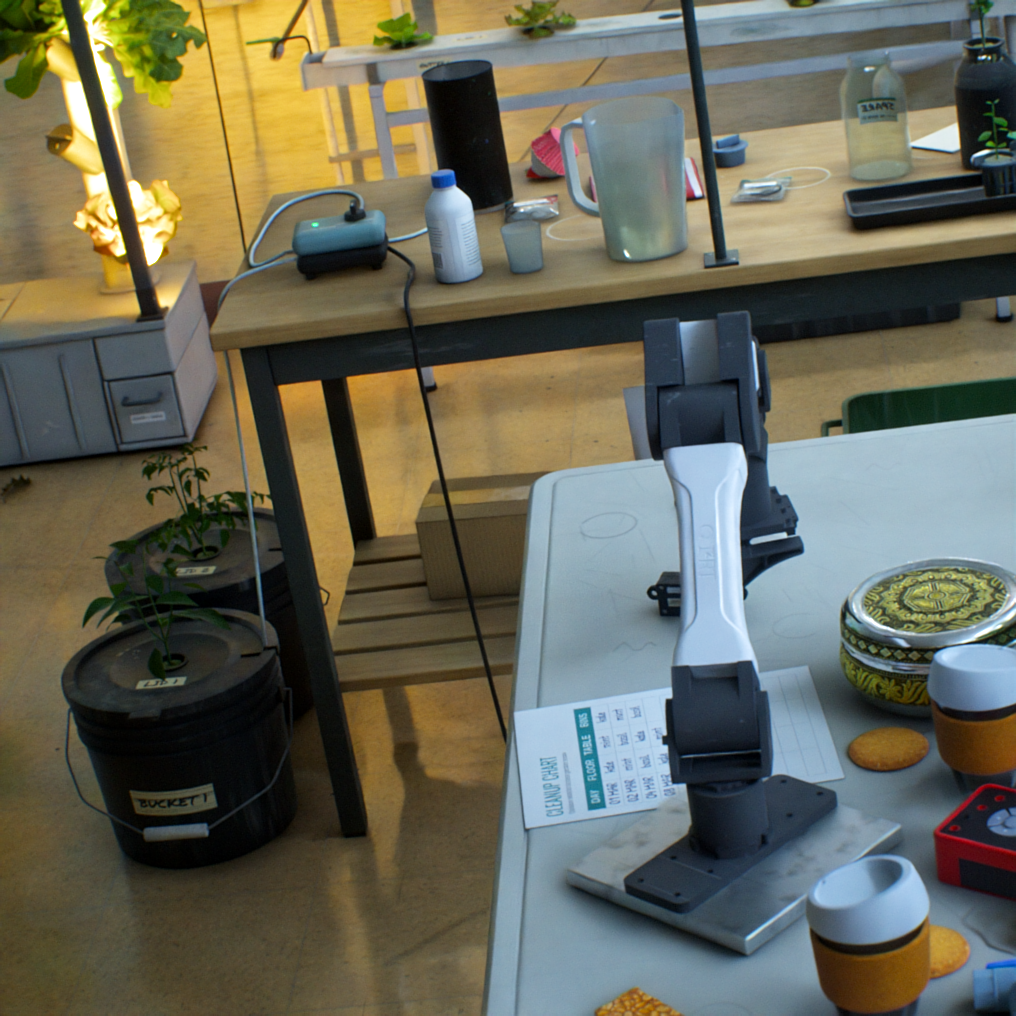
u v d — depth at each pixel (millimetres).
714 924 2074
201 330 5479
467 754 3957
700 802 2131
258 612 4032
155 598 3995
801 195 3585
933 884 2109
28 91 4959
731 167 3750
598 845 2245
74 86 5195
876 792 2253
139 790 3723
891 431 2955
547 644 2605
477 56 5092
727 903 2098
